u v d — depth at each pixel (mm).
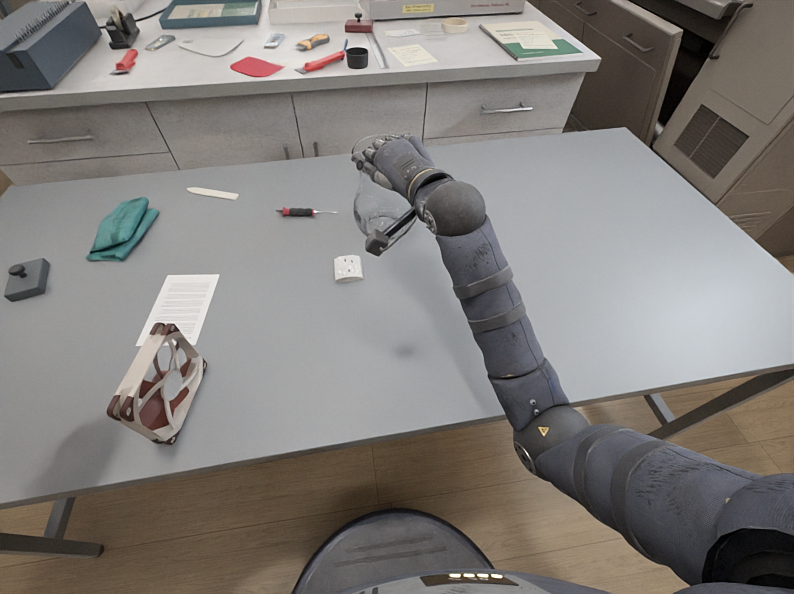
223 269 787
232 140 1142
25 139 1053
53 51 970
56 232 861
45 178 1151
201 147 1145
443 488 1176
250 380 629
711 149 1264
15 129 1029
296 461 1228
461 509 1140
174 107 1043
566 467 358
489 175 995
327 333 687
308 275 776
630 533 284
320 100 1085
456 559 853
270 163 1034
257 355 659
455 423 584
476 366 644
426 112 1161
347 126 1159
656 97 1350
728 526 208
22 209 913
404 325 697
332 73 1018
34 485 530
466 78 1066
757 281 761
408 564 848
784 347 665
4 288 757
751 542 165
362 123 1159
